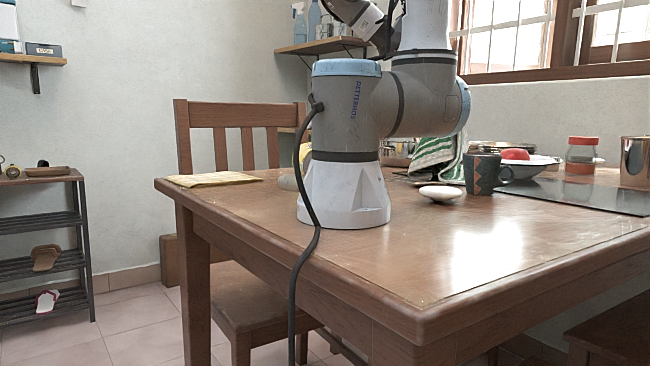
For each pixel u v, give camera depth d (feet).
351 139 1.728
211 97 7.466
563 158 4.648
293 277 1.308
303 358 4.999
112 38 6.475
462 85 1.937
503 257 1.429
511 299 1.231
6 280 5.381
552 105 4.693
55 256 5.984
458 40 6.079
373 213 1.751
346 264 1.339
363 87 1.705
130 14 6.567
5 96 5.860
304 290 1.758
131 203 6.966
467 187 2.517
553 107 4.687
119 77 6.602
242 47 7.659
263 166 8.252
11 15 5.561
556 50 4.714
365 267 1.316
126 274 7.065
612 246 1.598
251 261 2.161
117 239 6.927
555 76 4.744
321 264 1.352
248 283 3.639
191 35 7.123
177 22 6.968
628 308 3.309
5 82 5.839
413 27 1.871
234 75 7.648
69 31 6.159
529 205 2.238
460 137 2.817
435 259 1.397
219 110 4.099
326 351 5.301
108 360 5.087
